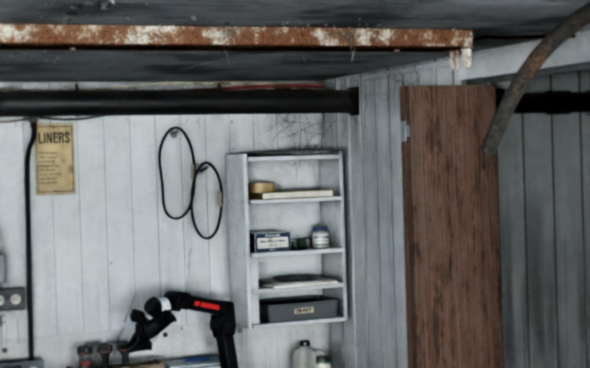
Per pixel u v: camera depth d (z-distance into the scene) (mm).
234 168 4661
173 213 4689
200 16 2622
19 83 4382
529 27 3067
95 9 2451
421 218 3677
